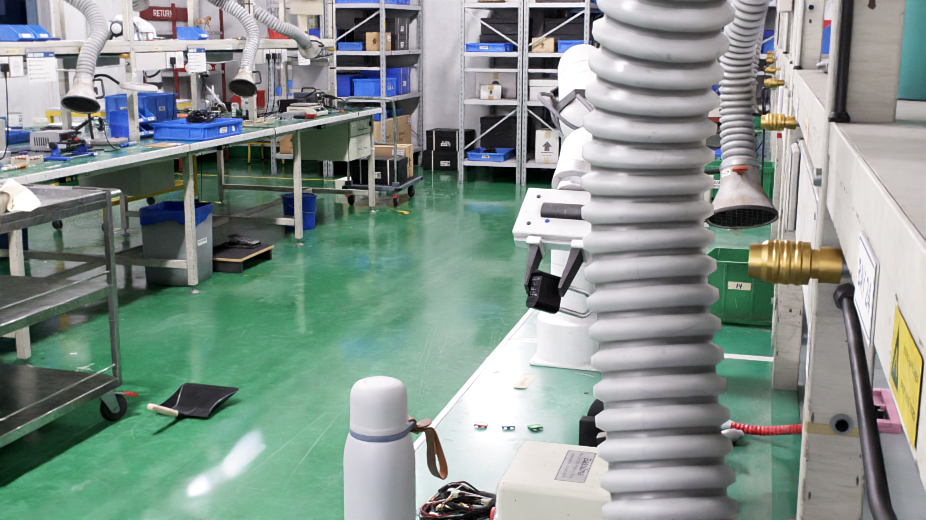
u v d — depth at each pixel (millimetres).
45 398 3534
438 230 7740
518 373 1861
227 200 9073
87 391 3749
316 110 7468
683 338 671
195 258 5830
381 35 10137
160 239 5979
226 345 4885
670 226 675
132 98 5720
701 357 668
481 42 10404
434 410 4055
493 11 10979
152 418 3963
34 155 5078
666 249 674
